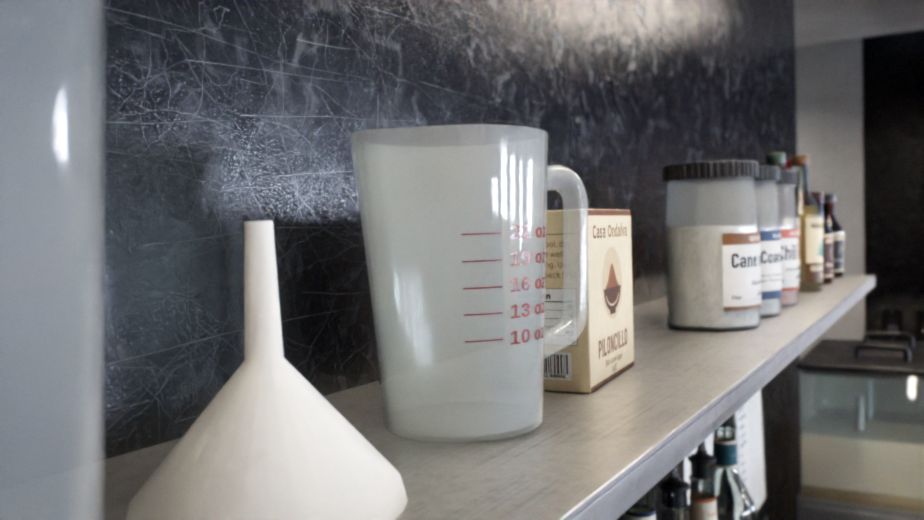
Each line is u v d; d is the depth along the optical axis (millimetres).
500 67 765
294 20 526
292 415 306
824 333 3065
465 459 385
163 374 438
